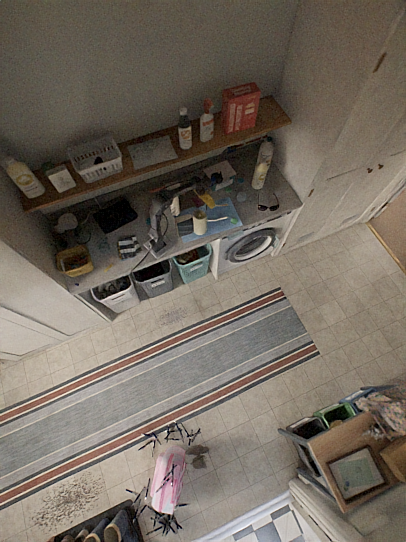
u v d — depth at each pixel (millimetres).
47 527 2123
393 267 2871
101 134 1680
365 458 1563
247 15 1441
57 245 1996
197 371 2520
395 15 1076
